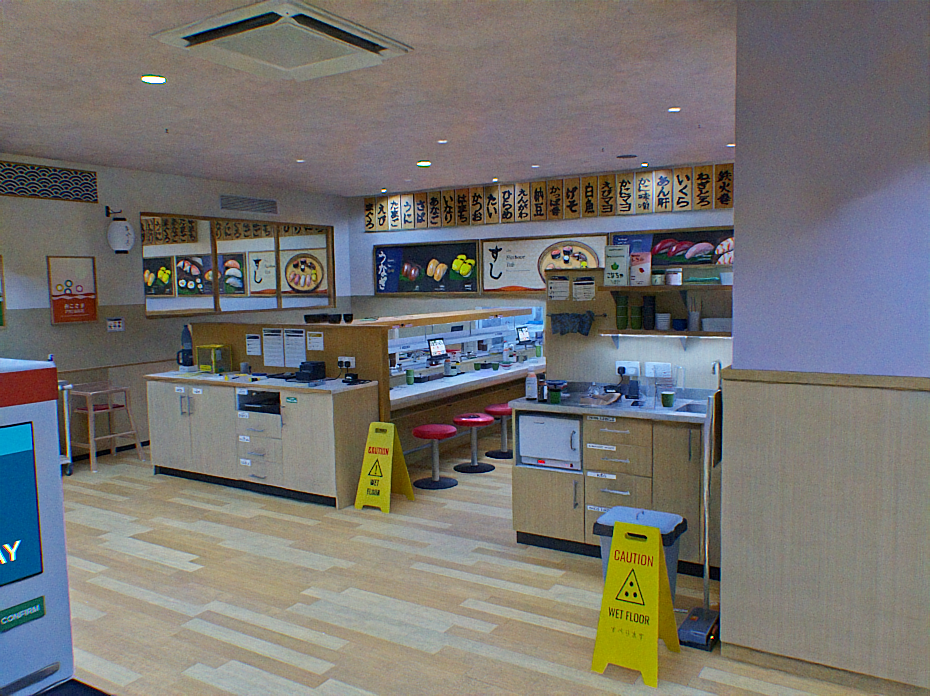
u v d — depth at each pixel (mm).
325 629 3560
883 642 2894
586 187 8422
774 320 3030
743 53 3004
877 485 2858
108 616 3746
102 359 7316
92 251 7195
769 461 3058
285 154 6824
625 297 4522
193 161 7110
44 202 6794
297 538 4841
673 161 7678
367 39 3549
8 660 1317
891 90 2749
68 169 6957
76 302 7072
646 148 6873
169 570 4337
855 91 2810
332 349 6001
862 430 2869
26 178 6645
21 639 1334
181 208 8027
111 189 7340
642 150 6977
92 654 3361
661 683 3030
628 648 3074
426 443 6969
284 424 5594
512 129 5887
